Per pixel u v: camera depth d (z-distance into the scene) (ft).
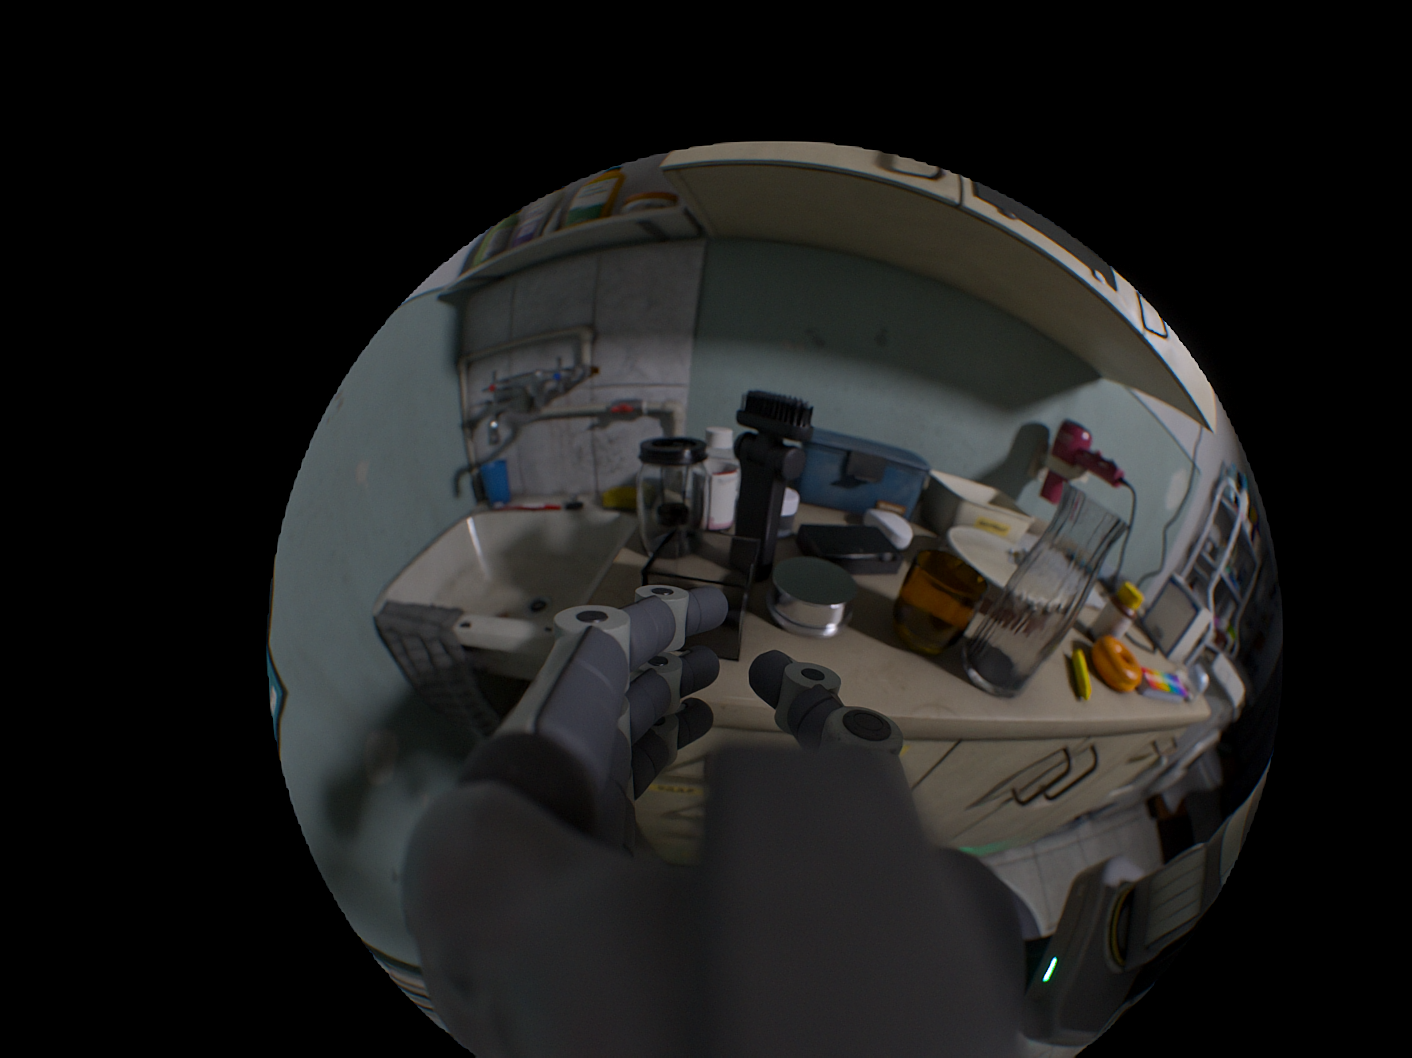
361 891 0.687
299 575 0.549
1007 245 0.507
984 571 1.304
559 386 1.442
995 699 1.022
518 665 1.568
